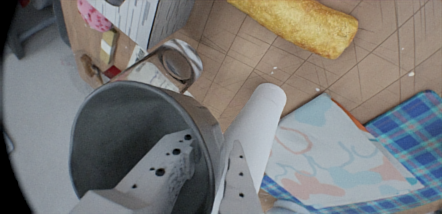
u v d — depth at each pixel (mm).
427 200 228
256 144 181
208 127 99
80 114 100
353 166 246
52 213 731
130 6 167
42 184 768
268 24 165
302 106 230
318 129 239
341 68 187
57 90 1000
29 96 914
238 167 87
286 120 250
